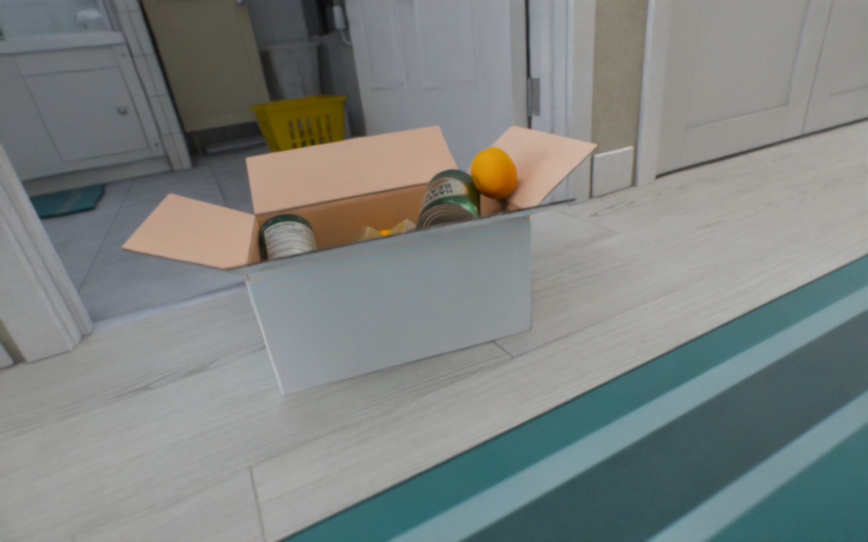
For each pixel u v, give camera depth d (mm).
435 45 1158
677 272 680
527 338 570
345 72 2283
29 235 632
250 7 2507
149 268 944
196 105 2281
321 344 508
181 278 874
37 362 650
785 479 353
